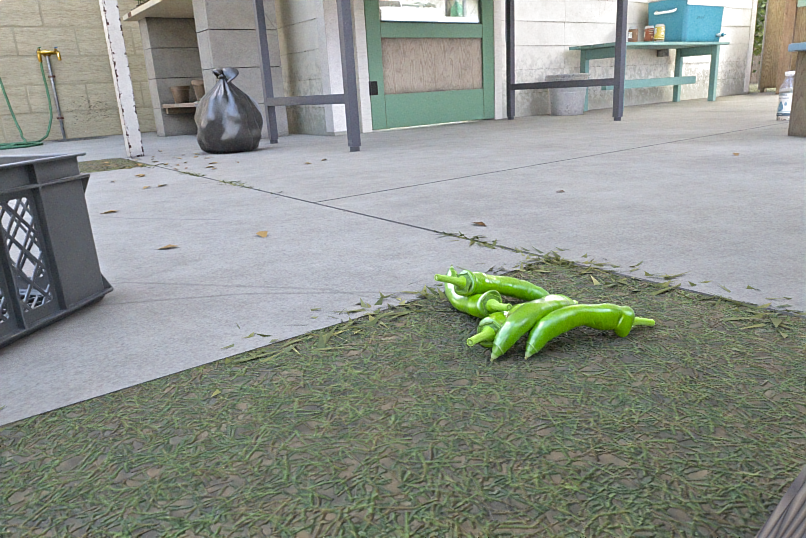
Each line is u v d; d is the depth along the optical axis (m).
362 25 3.240
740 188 1.179
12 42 4.336
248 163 2.145
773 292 0.622
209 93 2.555
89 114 4.712
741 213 0.973
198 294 0.721
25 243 0.606
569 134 2.564
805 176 1.268
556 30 4.169
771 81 5.899
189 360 0.539
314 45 3.280
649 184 1.279
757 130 2.280
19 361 0.557
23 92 4.432
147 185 1.716
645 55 4.815
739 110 3.477
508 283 0.620
